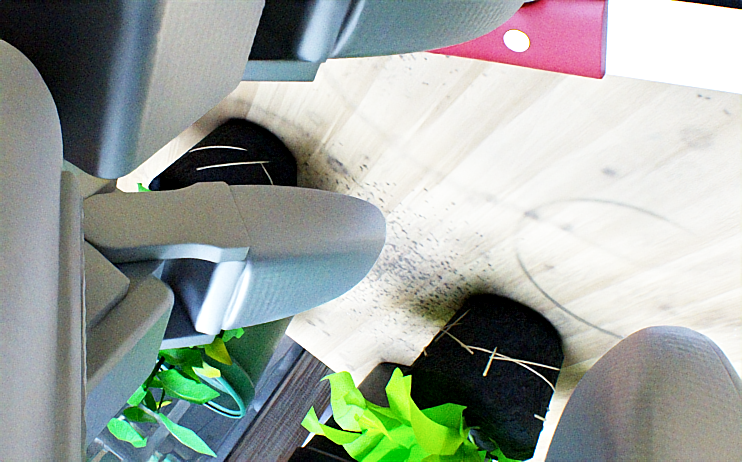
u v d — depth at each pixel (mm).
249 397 396
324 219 124
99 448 2656
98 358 96
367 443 300
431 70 234
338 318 416
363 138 281
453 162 260
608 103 203
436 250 306
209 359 377
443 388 279
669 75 178
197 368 291
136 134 63
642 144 206
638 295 251
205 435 5378
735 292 224
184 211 114
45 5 57
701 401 75
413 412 251
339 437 290
